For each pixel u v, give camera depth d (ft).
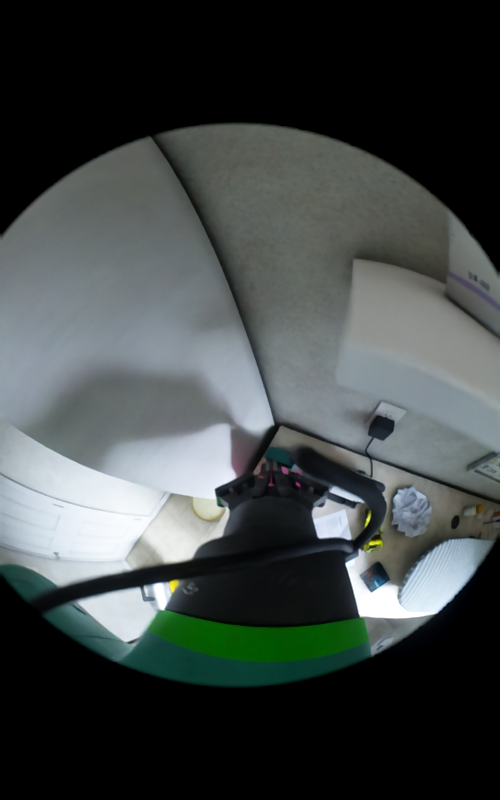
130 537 3.684
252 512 0.321
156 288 0.495
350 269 0.412
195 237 0.480
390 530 0.863
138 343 0.540
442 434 0.584
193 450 1.013
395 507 0.952
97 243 0.217
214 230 0.503
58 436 0.357
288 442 1.898
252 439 1.718
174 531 4.037
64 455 0.382
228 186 0.238
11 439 0.943
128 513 3.555
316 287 0.583
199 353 0.810
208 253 0.580
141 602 1.783
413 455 0.965
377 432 0.956
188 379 0.811
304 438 1.860
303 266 0.522
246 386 1.282
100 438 0.512
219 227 0.480
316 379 1.122
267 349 1.155
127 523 3.549
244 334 1.049
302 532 0.246
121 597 1.546
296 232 0.384
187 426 0.909
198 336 0.765
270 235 0.446
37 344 0.227
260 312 0.900
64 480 1.967
